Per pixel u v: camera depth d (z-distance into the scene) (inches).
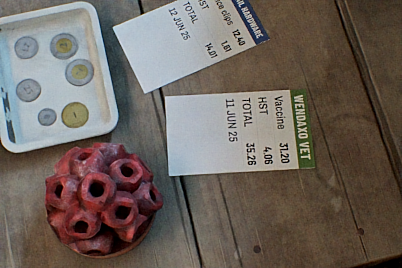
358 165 23.36
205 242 22.45
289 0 25.46
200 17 25.16
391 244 22.48
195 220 22.69
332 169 23.31
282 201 22.93
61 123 23.61
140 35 24.89
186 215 22.74
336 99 24.16
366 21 24.45
